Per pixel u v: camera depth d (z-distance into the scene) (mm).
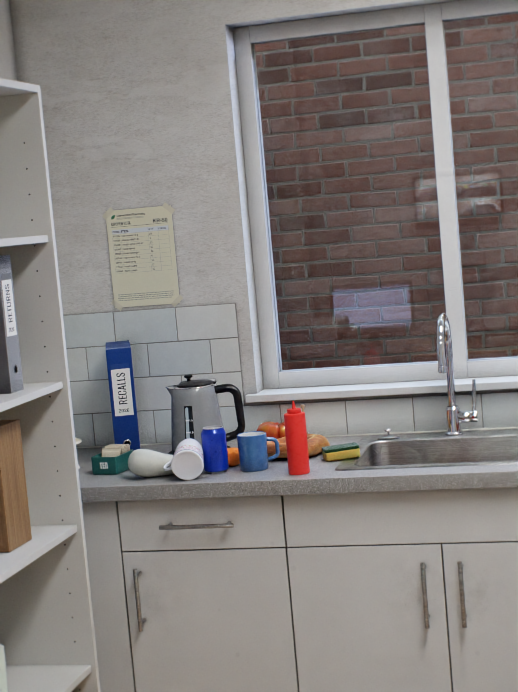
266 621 3526
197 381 3808
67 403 3415
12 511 3221
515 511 3342
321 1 3898
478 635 3399
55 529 3408
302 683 3522
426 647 3434
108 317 4152
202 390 3780
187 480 3536
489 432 3851
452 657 3421
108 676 3648
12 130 3368
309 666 3512
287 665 3526
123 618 3619
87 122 4103
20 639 3519
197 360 4101
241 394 4081
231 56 4023
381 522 3425
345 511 3443
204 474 3599
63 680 3377
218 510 3522
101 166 4108
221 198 4032
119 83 4066
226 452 3604
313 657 3507
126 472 3728
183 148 4042
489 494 3353
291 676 3527
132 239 4107
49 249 3380
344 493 3439
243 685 3560
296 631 3510
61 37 4092
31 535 3311
